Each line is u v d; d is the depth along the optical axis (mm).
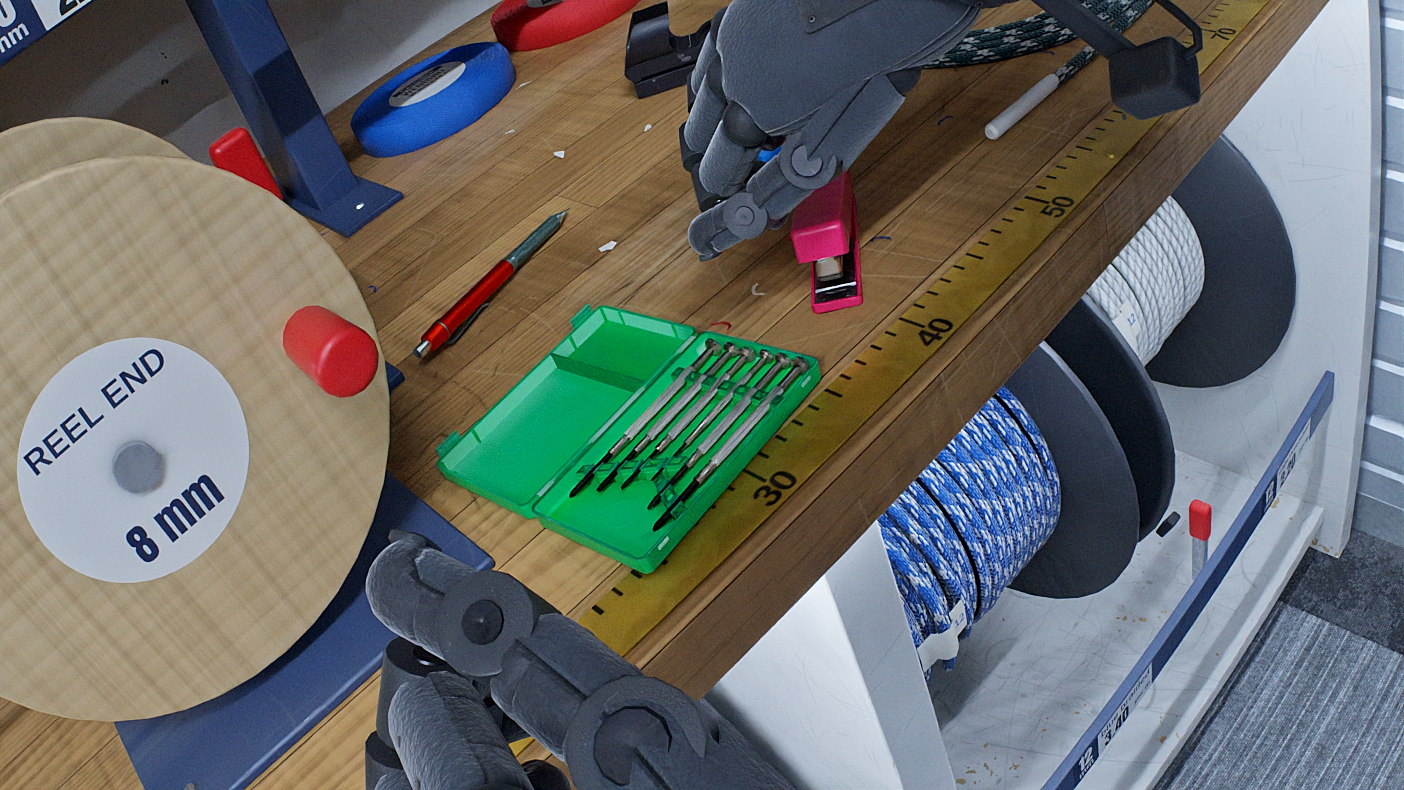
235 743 403
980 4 367
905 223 540
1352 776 1078
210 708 422
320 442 400
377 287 666
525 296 599
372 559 464
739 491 434
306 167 759
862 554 526
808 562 432
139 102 847
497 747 177
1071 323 961
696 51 730
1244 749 1162
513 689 176
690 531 426
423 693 189
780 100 402
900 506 920
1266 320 1145
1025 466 962
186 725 418
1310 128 977
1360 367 1103
